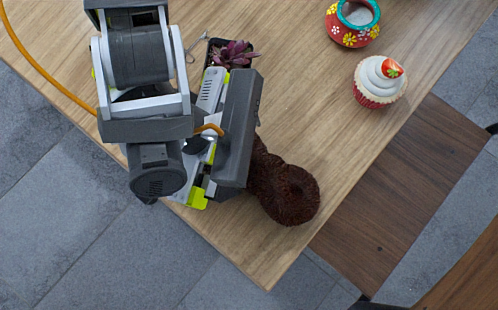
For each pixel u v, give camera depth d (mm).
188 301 1382
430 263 1416
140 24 541
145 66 492
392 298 1387
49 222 1445
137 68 492
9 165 1496
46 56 770
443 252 1425
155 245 1427
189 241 1431
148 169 509
